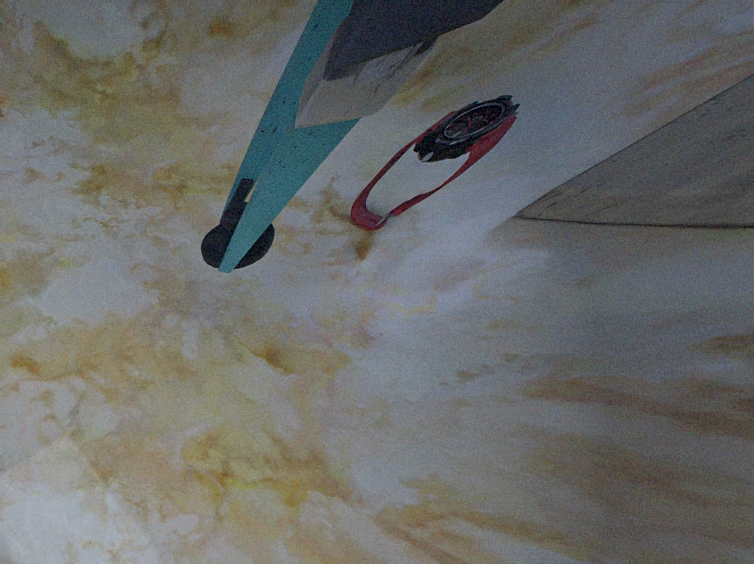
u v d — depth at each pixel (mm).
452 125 389
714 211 389
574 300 378
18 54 536
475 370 358
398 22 190
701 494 320
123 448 328
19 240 419
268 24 534
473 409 344
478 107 389
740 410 340
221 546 298
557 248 398
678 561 305
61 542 297
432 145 384
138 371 357
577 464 327
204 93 511
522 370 357
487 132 379
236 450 328
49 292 392
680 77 442
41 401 344
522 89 461
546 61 467
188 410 342
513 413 342
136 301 389
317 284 401
